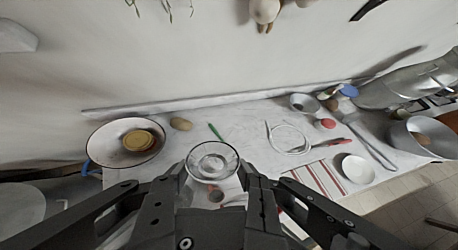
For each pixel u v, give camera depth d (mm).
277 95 556
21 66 208
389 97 512
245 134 470
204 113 485
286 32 262
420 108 685
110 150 355
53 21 163
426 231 1209
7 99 265
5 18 150
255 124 495
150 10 175
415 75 439
